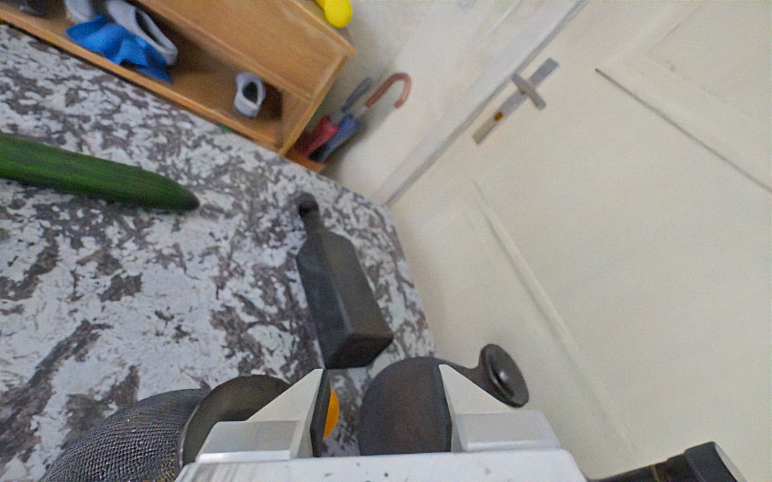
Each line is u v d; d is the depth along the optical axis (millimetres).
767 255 409
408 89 950
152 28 845
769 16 467
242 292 377
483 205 737
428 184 901
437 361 337
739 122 461
